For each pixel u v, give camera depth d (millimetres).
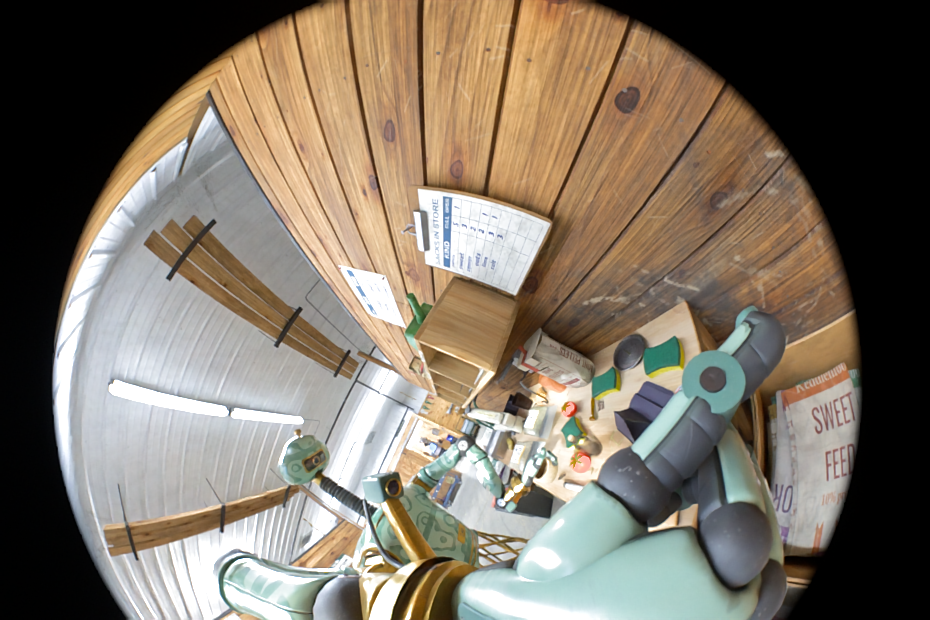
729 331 136
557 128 87
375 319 1074
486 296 479
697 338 160
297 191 265
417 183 249
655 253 172
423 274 539
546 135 104
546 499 1362
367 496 94
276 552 1873
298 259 1327
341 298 954
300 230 441
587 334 474
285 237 1038
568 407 506
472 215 275
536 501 1331
